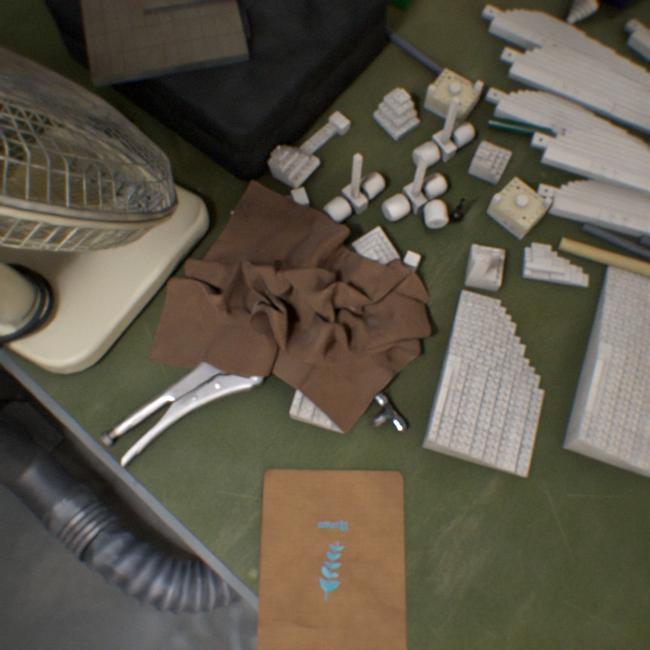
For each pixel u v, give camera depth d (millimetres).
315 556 784
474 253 876
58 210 445
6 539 1555
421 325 846
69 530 1357
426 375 854
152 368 853
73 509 1363
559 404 845
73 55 977
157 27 865
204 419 833
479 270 848
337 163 948
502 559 787
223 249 904
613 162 926
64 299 835
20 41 1007
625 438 800
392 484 809
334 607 767
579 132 938
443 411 801
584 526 799
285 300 872
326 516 798
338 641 756
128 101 976
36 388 843
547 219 925
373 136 963
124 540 1363
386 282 854
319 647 754
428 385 850
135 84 912
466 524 798
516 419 825
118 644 1489
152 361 856
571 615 769
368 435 830
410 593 774
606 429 788
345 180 940
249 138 845
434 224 904
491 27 1013
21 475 1373
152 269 849
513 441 817
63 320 826
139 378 848
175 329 868
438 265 902
